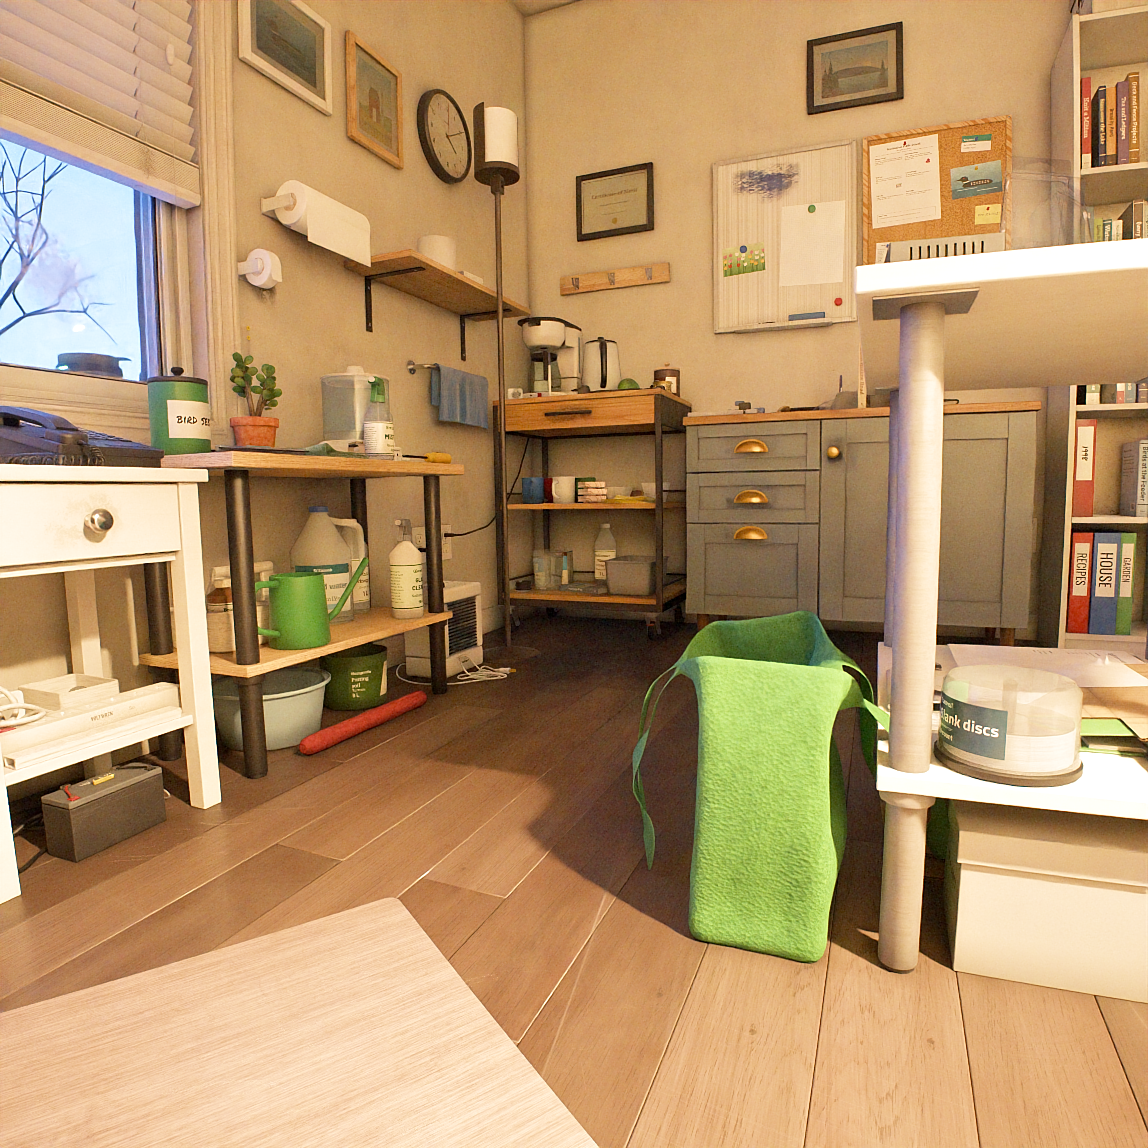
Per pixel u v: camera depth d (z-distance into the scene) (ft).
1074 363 3.219
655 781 4.109
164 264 4.833
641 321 9.068
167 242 4.897
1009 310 2.276
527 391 9.655
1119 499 7.242
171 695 3.735
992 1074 1.926
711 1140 1.759
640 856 3.248
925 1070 1.956
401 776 4.230
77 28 4.033
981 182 7.443
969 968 2.359
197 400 4.150
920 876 2.344
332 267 6.149
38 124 3.837
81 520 3.133
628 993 2.328
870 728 3.034
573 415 8.026
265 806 3.815
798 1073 1.969
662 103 8.676
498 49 8.643
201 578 3.727
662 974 2.421
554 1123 1.814
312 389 5.986
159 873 3.103
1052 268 1.897
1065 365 3.274
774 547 7.298
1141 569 7.227
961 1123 1.772
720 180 8.478
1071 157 6.385
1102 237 6.393
